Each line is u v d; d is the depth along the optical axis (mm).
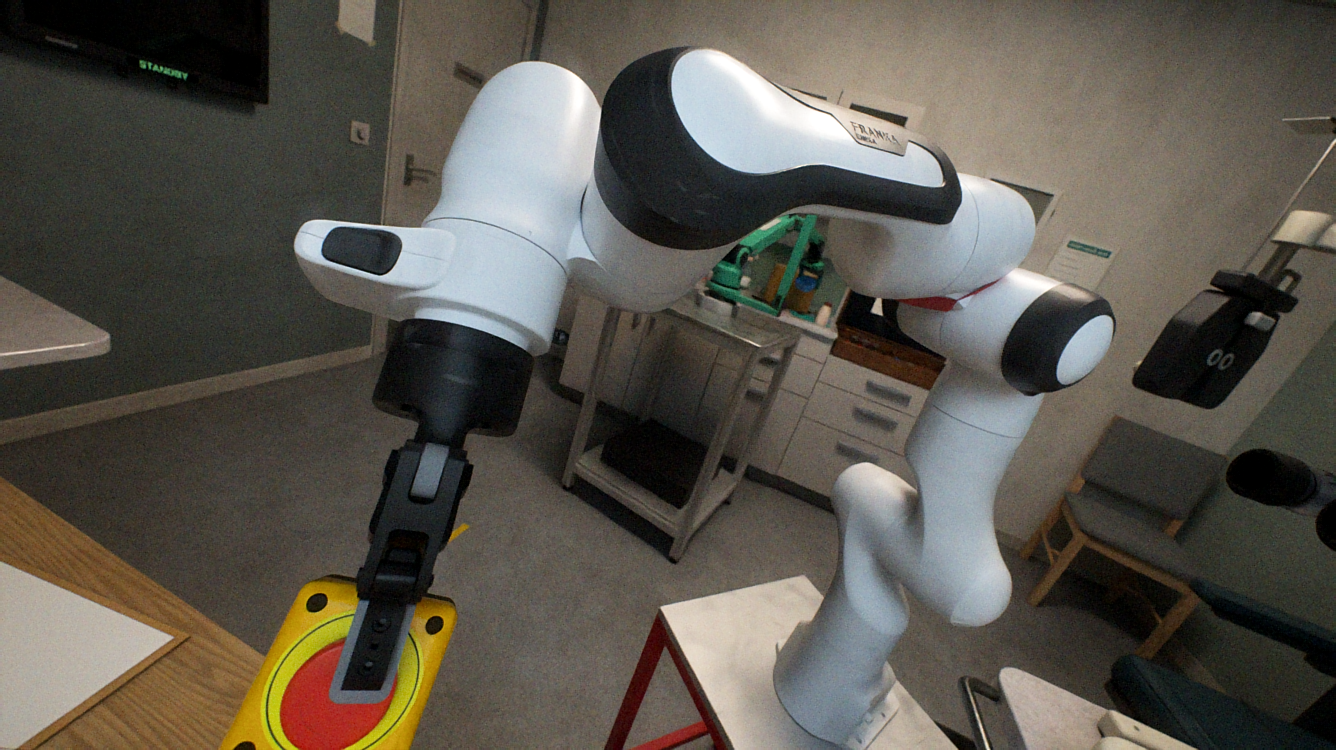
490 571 1485
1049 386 426
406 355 230
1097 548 2059
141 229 1500
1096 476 2354
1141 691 1068
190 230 1616
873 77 2361
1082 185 2210
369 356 2527
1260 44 1925
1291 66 1913
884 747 706
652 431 2152
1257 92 1960
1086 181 2202
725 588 1720
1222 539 2146
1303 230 1152
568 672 1259
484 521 1675
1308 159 1961
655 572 1691
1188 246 2145
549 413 2544
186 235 1611
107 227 1428
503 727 1094
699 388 2439
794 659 734
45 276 1350
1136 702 1070
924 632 1816
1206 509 2270
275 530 1395
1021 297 425
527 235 252
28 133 1229
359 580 174
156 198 1506
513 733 1089
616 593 1552
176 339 1697
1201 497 2179
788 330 1859
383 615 190
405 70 2101
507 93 270
